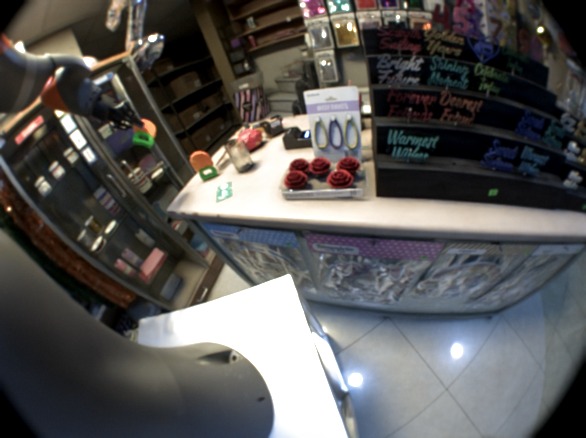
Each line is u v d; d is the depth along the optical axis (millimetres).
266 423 167
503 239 230
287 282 348
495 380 337
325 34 890
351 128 430
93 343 70
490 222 244
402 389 597
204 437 97
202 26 1490
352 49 995
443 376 543
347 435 140
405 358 709
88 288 687
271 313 313
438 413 405
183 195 644
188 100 3341
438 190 310
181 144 3391
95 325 89
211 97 3466
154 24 1379
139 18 454
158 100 2697
